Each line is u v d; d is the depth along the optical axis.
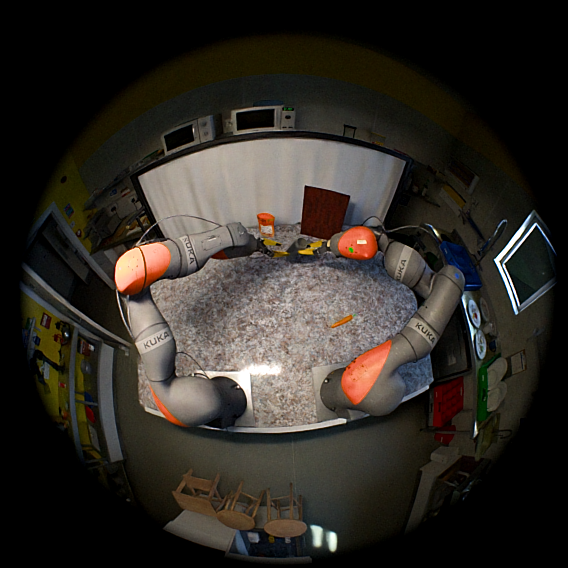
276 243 0.919
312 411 0.757
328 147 0.779
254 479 0.984
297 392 0.805
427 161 1.121
